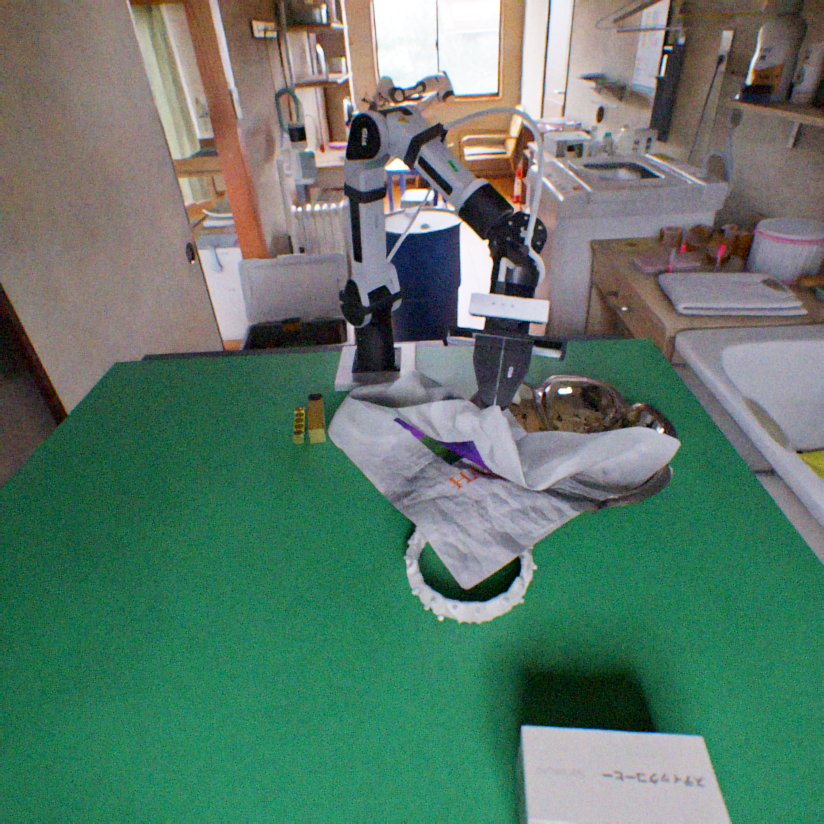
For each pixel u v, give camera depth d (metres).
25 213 1.013
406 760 0.475
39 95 1.063
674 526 0.677
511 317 0.620
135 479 0.812
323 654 0.563
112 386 1.045
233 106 2.298
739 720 0.485
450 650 0.559
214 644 0.579
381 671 0.544
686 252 1.654
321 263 2.563
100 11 1.284
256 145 2.678
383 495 0.754
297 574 0.650
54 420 1.144
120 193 1.342
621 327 1.815
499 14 5.233
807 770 0.449
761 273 1.405
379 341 0.965
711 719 0.487
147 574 0.662
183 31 5.295
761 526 0.668
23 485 0.815
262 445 0.863
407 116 0.726
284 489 0.776
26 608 0.630
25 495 0.796
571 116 3.785
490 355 0.666
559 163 2.146
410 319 2.566
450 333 0.696
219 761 0.482
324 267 2.572
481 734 0.489
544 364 1.019
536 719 0.497
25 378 1.064
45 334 1.055
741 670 0.522
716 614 0.573
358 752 0.482
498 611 0.571
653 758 0.397
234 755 0.486
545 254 2.023
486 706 0.509
